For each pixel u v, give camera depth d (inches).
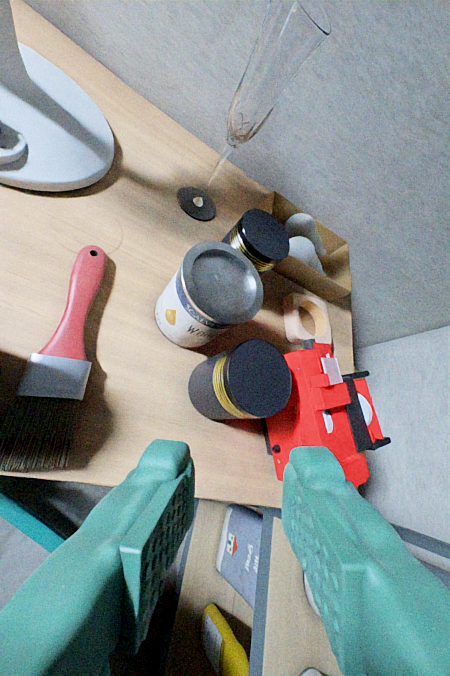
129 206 13.44
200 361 12.66
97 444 9.44
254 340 9.67
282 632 22.38
